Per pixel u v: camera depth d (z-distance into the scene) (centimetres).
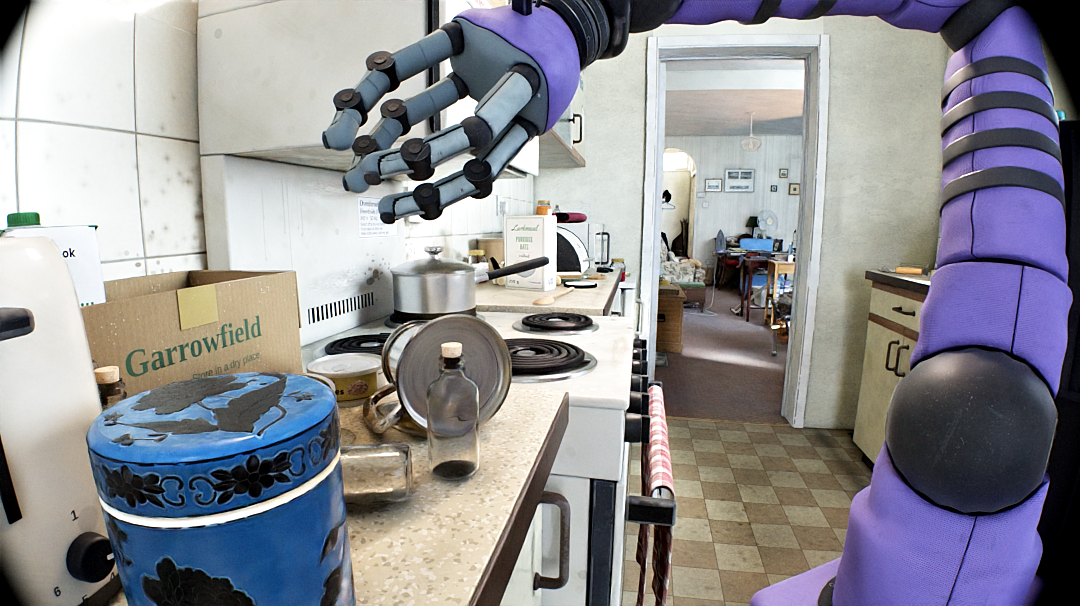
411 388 44.5
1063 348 28.2
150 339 41.2
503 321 107.0
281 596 19.0
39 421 19.6
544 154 219.8
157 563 17.0
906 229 244.5
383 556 28.9
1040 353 28.8
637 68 260.6
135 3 54.8
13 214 34.2
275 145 63.5
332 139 26.8
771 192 889.6
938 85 228.8
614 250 279.4
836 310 259.1
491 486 37.1
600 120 269.3
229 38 62.5
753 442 255.2
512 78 28.1
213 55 63.4
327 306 91.0
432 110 33.3
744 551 167.7
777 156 876.9
